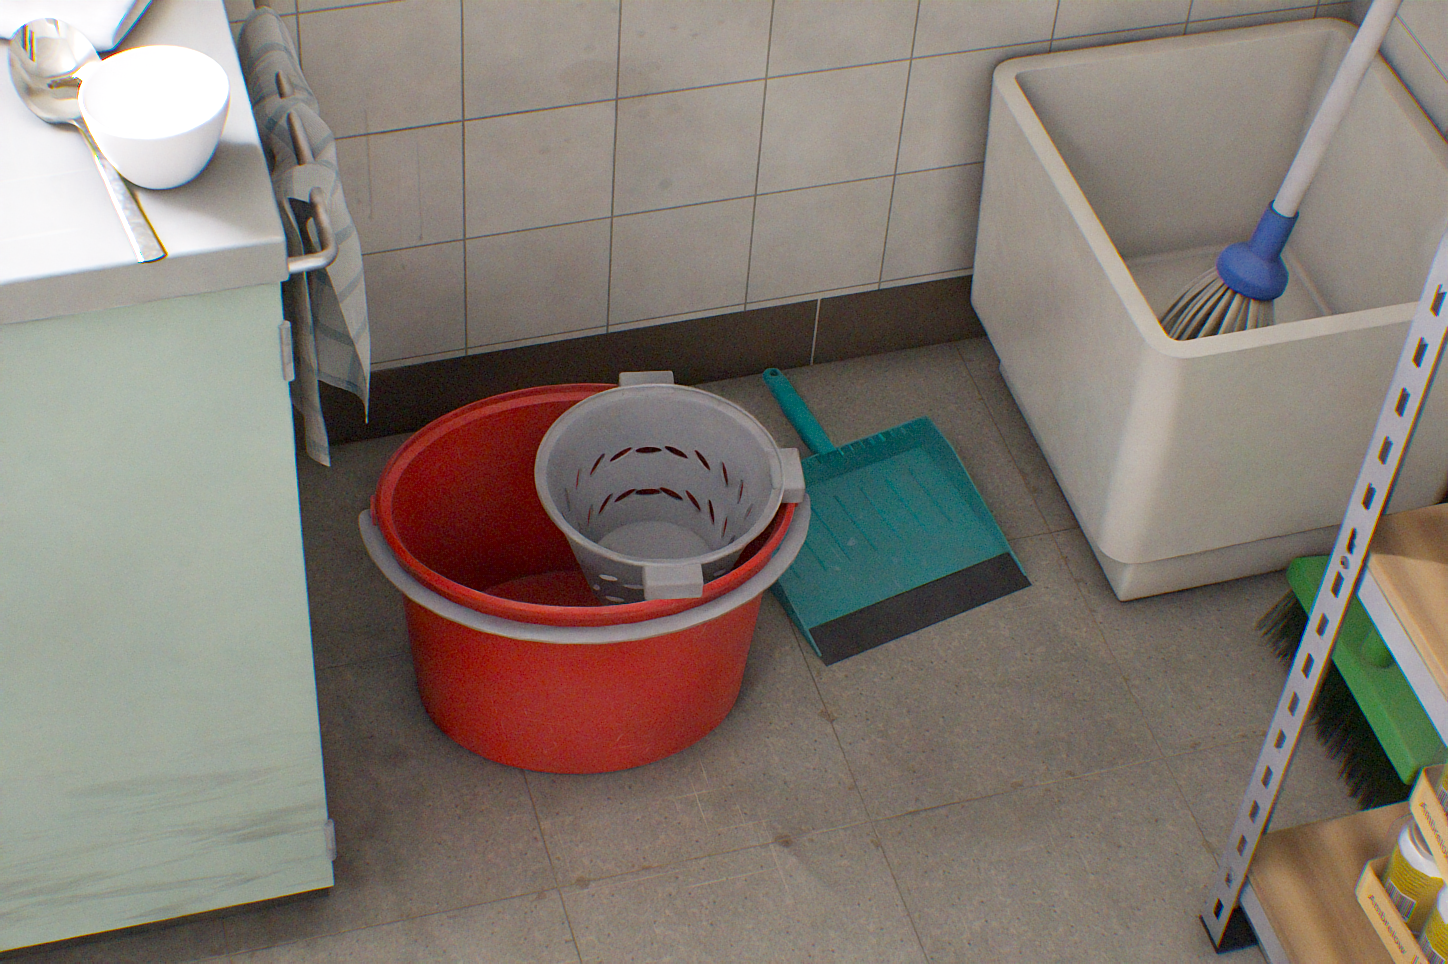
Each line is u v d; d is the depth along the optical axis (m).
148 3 1.773
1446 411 2.439
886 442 2.683
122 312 1.646
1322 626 2.030
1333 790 2.437
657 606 2.205
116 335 1.658
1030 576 2.604
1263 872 2.208
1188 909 2.334
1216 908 2.322
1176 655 2.543
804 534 2.295
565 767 2.392
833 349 2.788
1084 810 2.405
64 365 1.664
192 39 1.752
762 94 2.495
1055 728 2.471
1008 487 2.689
